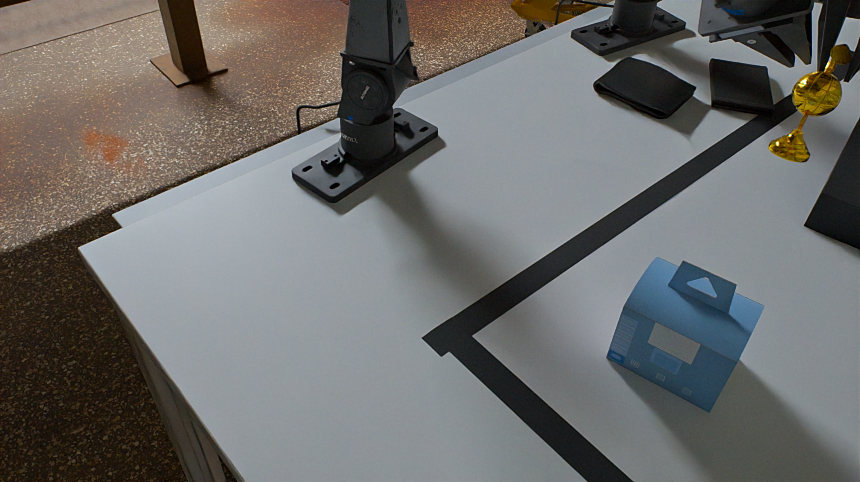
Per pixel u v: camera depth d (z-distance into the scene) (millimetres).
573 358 658
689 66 1062
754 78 1018
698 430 607
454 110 952
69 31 2771
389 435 593
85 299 1787
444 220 791
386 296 706
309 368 639
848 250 780
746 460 588
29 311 1752
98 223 1991
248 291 704
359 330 673
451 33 2881
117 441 1505
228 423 596
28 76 2530
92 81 2522
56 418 1540
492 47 2809
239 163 857
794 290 732
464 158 876
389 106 776
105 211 2028
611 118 952
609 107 972
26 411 1549
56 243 1927
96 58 2637
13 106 2391
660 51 1092
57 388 1595
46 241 1931
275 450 579
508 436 596
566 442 594
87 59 2630
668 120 954
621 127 938
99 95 2459
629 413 617
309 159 846
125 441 1506
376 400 617
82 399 1576
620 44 1082
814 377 653
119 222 774
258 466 568
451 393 625
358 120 793
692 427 609
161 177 2148
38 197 2061
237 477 573
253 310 686
